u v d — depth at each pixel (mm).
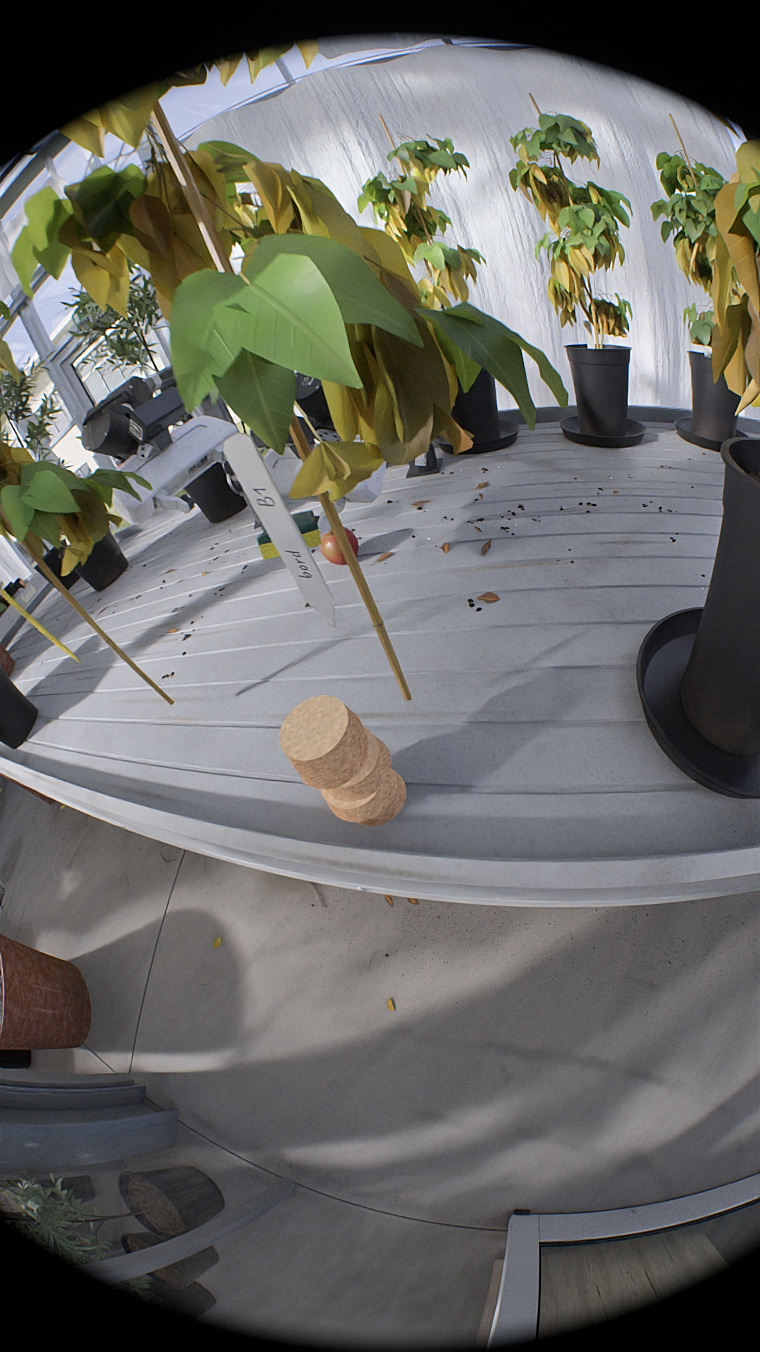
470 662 413
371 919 947
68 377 1364
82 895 1187
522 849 282
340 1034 757
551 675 374
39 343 1094
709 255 250
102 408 302
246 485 157
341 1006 808
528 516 570
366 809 284
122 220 57
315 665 476
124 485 286
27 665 925
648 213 454
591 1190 307
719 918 669
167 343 1323
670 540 453
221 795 392
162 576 867
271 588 631
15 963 666
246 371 94
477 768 336
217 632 597
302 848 284
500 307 1063
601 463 643
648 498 530
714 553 416
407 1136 539
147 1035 789
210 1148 519
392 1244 275
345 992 831
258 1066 715
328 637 503
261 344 82
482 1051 662
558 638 400
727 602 198
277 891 1057
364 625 498
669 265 645
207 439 410
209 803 389
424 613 481
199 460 416
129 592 894
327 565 624
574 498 574
